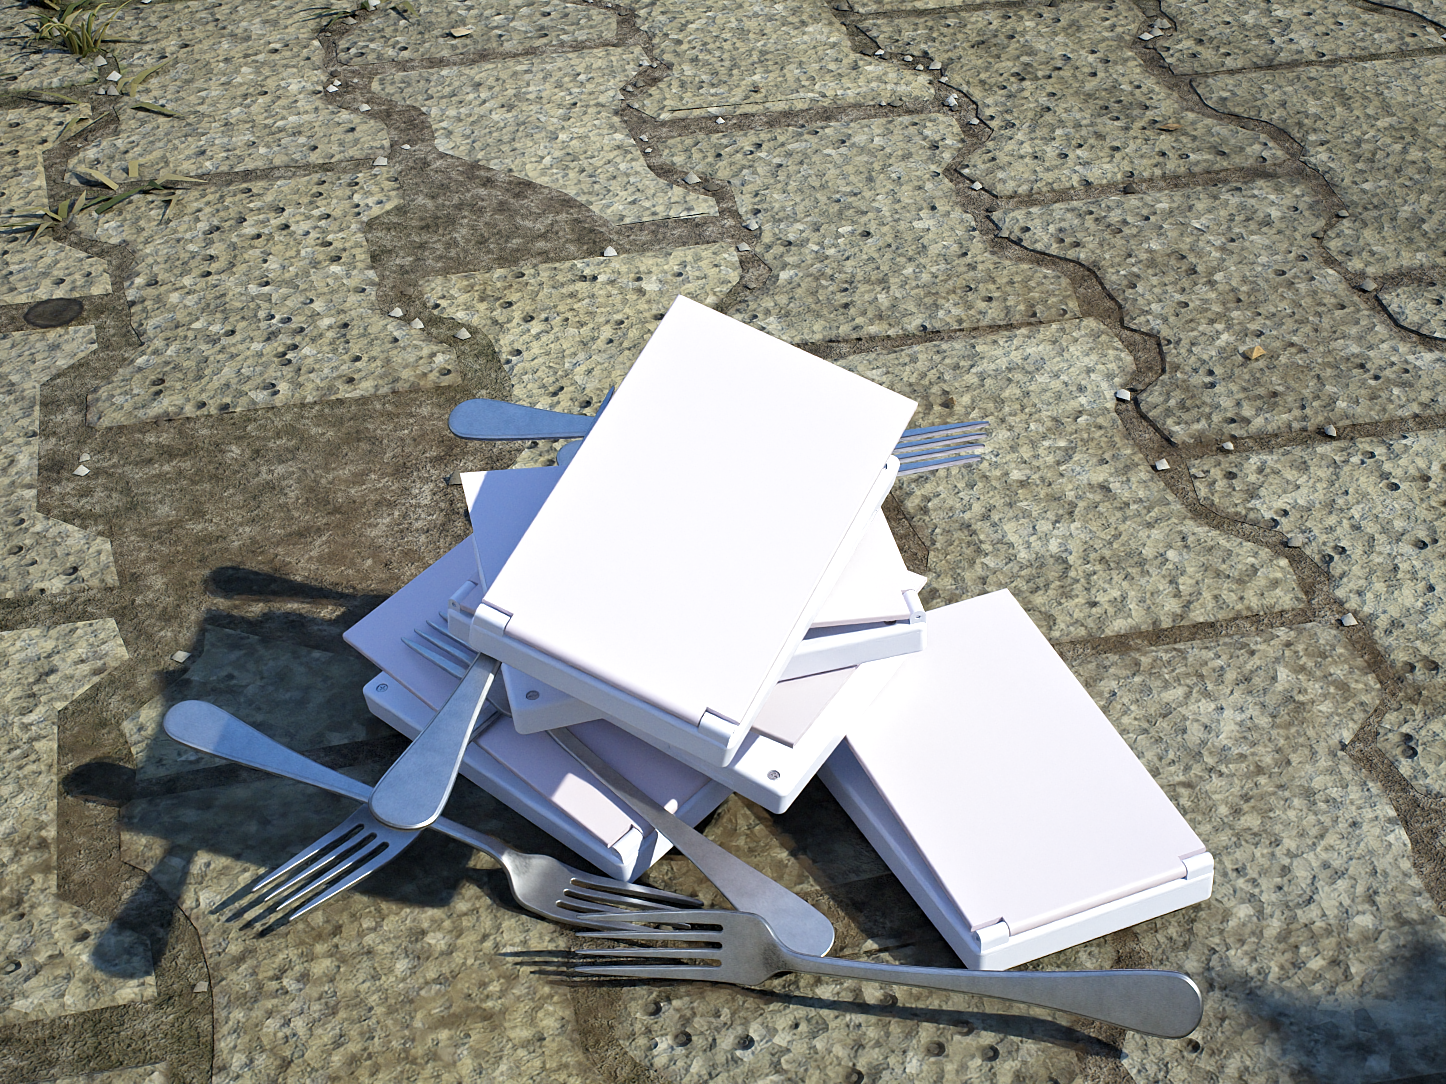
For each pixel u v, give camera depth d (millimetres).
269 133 1255
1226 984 767
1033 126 1263
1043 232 1169
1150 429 1032
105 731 868
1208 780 845
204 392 1050
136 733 866
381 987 764
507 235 1169
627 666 721
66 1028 752
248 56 1333
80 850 817
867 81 1310
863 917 791
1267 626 919
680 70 1321
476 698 728
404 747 861
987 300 1116
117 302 1116
